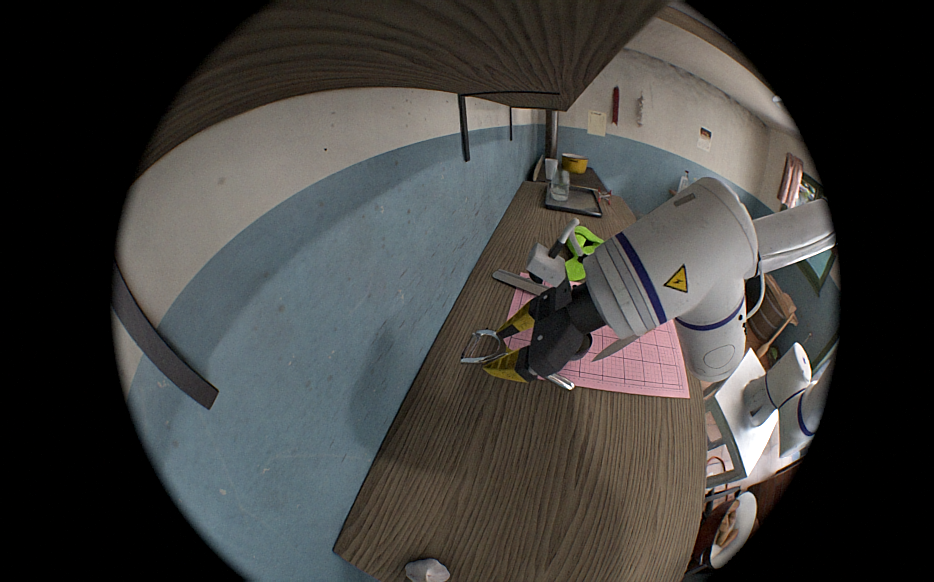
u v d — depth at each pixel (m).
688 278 0.121
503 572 0.150
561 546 0.173
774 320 0.813
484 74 0.176
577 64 0.107
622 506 0.199
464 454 0.307
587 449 0.288
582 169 1.567
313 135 0.128
